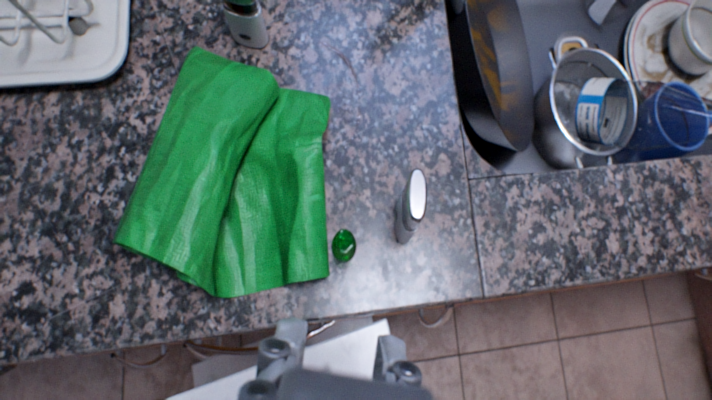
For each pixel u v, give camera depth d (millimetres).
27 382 1084
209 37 392
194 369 1115
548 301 1255
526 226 383
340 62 399
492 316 1231
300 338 164
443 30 417
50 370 1094
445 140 393
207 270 301
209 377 1114
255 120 339
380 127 389
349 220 369
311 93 381
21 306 330
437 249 371
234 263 349
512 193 388
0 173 349
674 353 1259
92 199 352
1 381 1079
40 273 336
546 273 376
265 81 351
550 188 393
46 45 371
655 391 1230
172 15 393
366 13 413
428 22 417
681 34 608
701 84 649
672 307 1288
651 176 405
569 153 564
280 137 349
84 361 1106
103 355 1113
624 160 607
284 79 390
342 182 375
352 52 403
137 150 364
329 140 382
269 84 353
